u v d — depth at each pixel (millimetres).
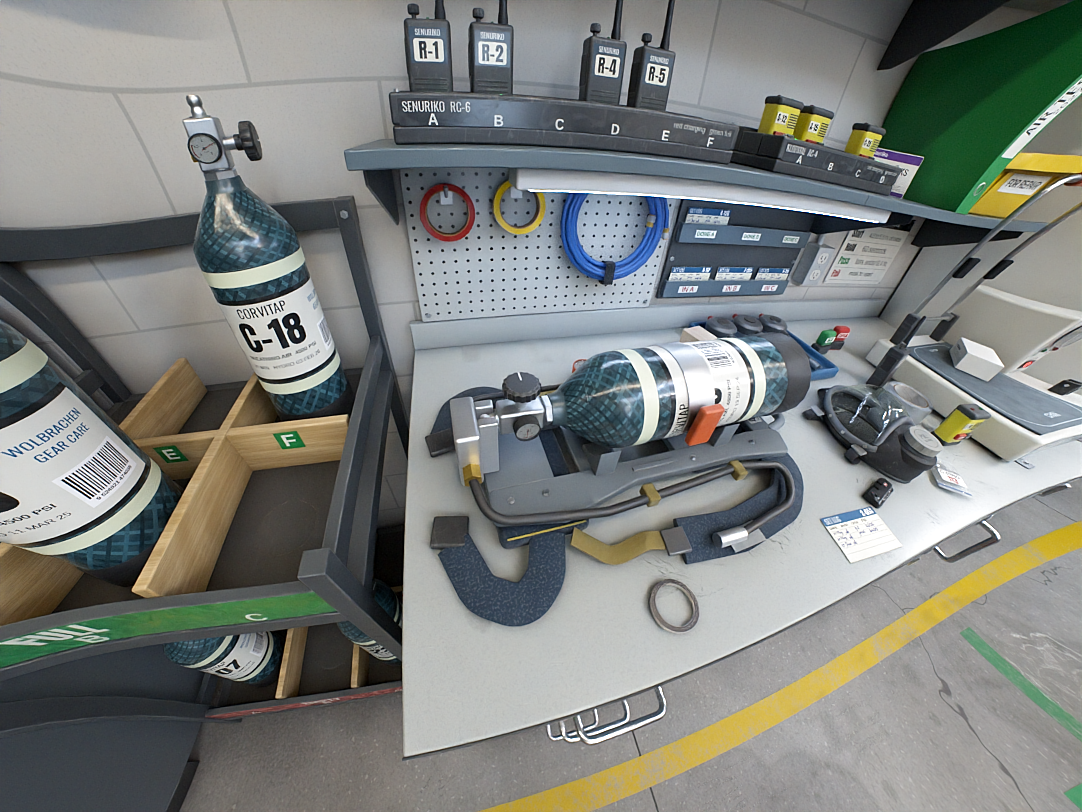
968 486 532
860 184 556
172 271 559
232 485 484
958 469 565
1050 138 709
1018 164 558
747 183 454
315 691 834
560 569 405
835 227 771
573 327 851
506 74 401
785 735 848
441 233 600
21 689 488
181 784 693
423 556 426
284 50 417
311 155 516
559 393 454
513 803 745
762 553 442
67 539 300
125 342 609
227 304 429
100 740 568
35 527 278
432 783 767
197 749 760
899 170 551
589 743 361
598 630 368
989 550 1293
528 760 820
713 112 611
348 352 771
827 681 949
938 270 946
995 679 940
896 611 1107
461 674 329
